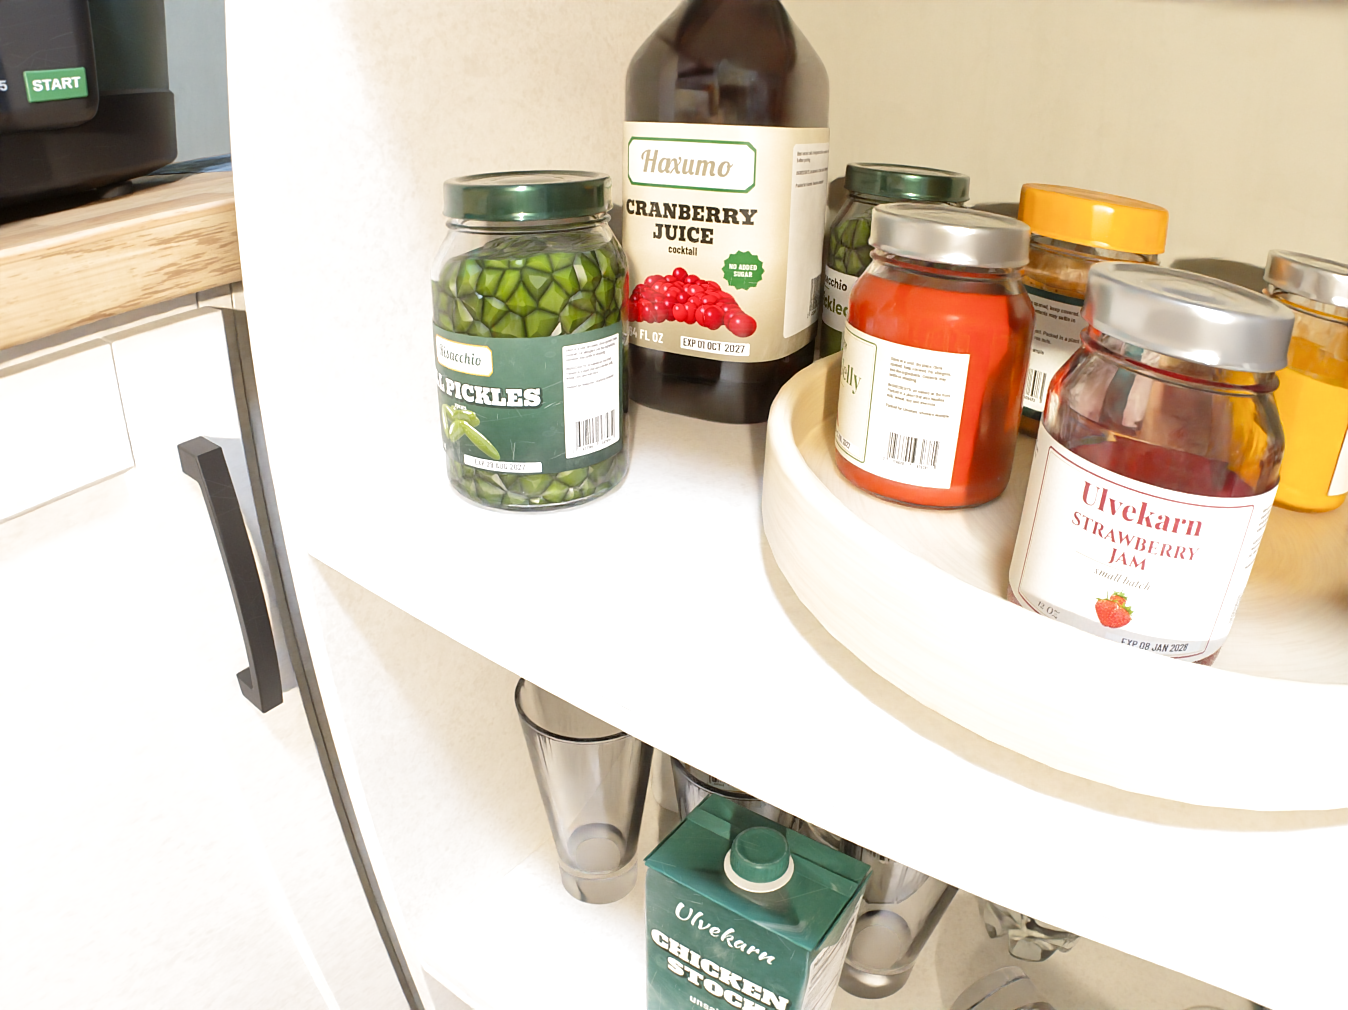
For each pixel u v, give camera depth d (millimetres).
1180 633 202
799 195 413
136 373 321
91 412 307
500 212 311
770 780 251
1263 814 199
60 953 342
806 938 335
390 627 437
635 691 273
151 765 376
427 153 372
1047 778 222
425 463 407
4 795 307
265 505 421
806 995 354
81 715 337
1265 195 383
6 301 256
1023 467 352
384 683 443
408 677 457
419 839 497
